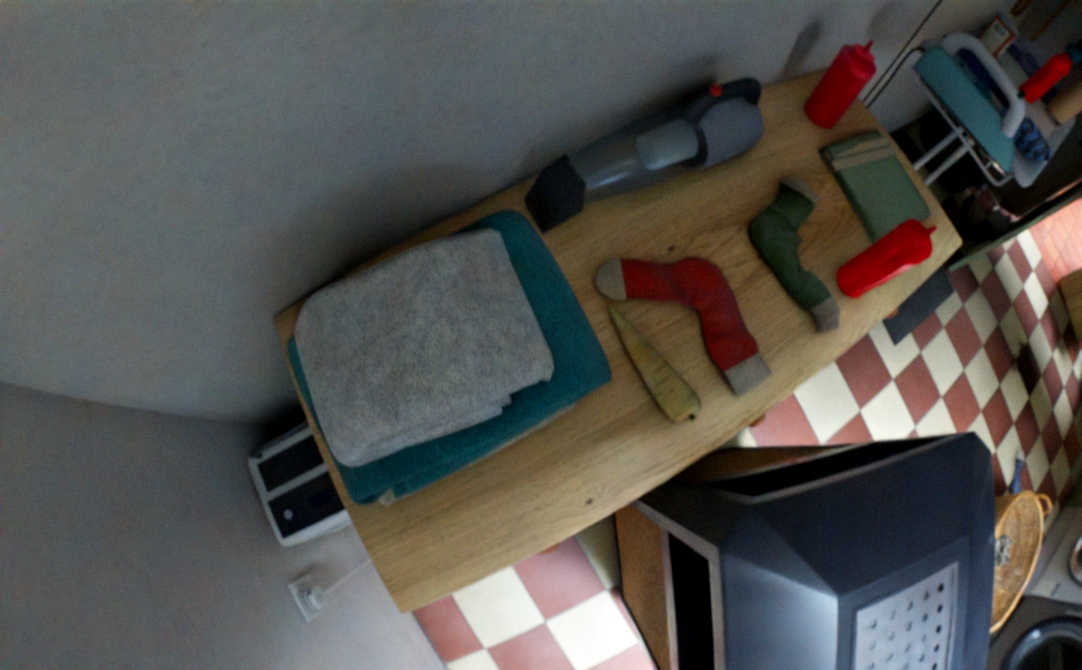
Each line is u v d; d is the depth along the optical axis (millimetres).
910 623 320
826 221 613
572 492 523
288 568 749
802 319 573
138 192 283
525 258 468
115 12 150
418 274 399
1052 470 1131
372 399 359
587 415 546
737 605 367
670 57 517
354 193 476
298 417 1042
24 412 310
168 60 210
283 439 747
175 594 439
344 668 698
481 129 493
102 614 296
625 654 1089
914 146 1541
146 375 505
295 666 579
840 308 577
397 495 451
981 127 499
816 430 1244
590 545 1180
